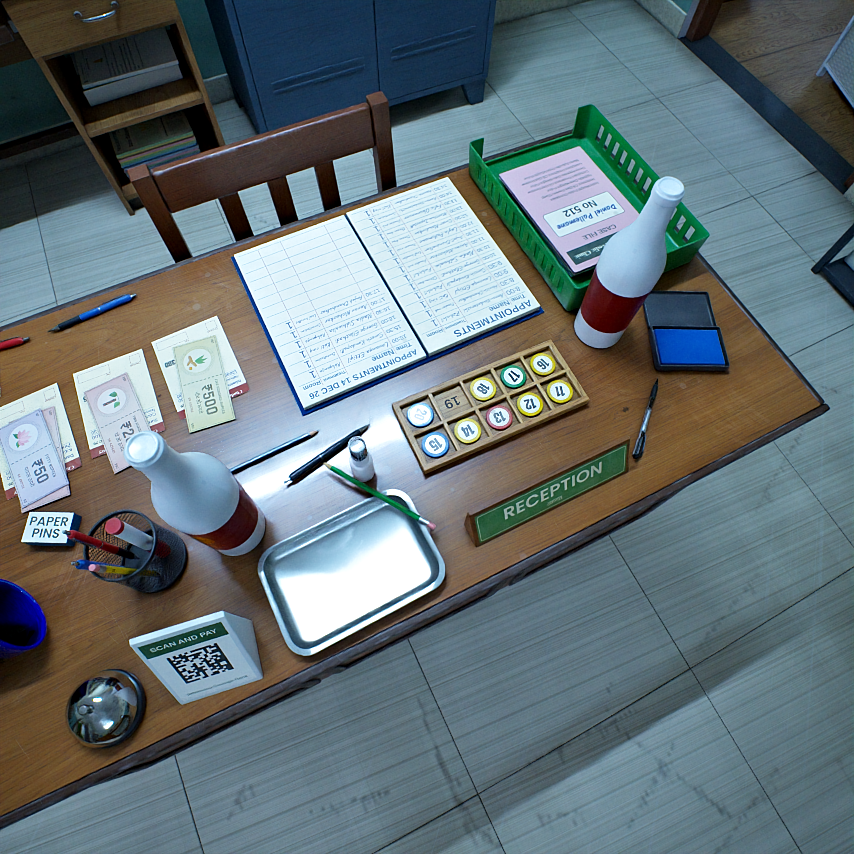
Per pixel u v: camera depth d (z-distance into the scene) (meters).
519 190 0.947
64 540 0.697
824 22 2.525
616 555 1.483
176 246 0.933
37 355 0.830
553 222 0.919
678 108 2.230
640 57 2.365
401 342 0.836
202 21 1.923
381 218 0.933
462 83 2.087
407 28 1.809
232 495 0.584
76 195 1.979
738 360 0.848
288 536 0.725
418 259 0.899
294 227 0.940
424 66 1.956
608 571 1.465
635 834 1.222
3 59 1.712
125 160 1.831
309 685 1.107
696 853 1.207
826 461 1.604
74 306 0.868
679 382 0.830
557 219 0.921
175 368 0.823
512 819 1.232
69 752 0.618
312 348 0.829
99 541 0.626
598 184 0.957
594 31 2.435
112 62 1.686
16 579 0.695
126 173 1.877
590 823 1.230
